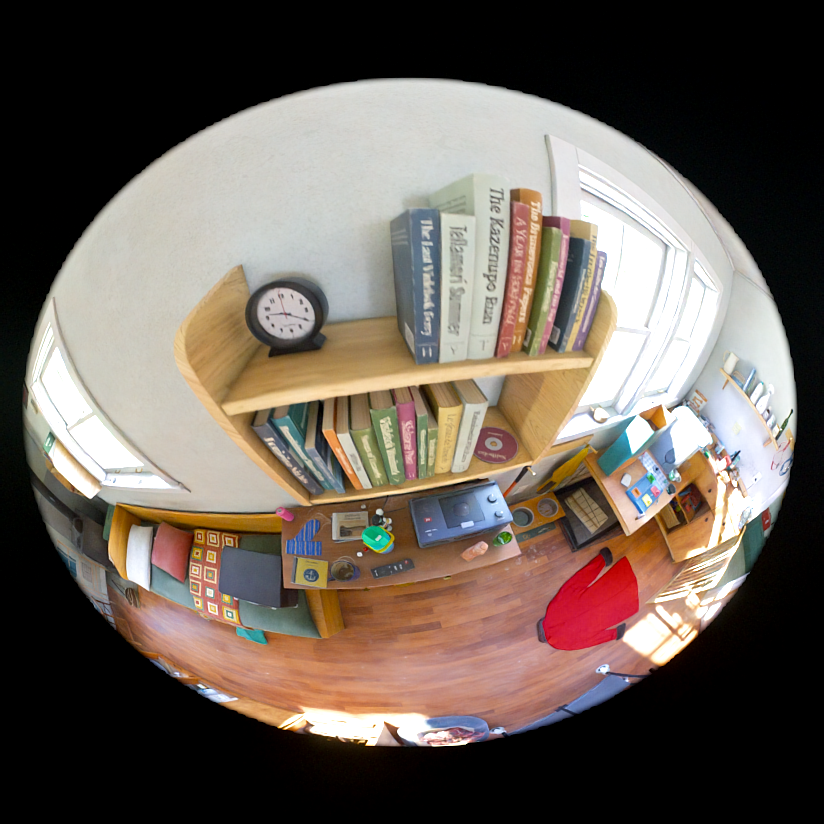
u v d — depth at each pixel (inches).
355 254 11.45
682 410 32.95
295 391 8.97
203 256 8.21
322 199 8.00
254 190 5.95
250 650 21.96
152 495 27.95
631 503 32.69
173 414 16.56
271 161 4.41
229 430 9.47
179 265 7.78
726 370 21.66
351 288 13.19
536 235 6.14
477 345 9.59
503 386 22.34
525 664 21.17
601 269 7.13
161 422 16.71
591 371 11.15
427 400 15.76
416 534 28.94
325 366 10.24
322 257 11.13
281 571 29.75
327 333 13.37
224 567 27.32
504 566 47.19
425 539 26.51
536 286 8.18
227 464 24.10
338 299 13.59
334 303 13.74
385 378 9.40
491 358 10.24
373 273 12.69
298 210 8.20
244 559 29.92
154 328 10.13
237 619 22.85
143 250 4.96
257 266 10.31
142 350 10.77
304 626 25.94
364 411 13.73
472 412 13.09
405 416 12.46
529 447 19.47
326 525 32.41
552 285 7.58
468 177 4.30
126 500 29.09
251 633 26.57
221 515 34.54
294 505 35.61
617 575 35.46
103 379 9.90
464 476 18.33
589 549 45.60
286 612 27.66
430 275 7.02
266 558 31.16
